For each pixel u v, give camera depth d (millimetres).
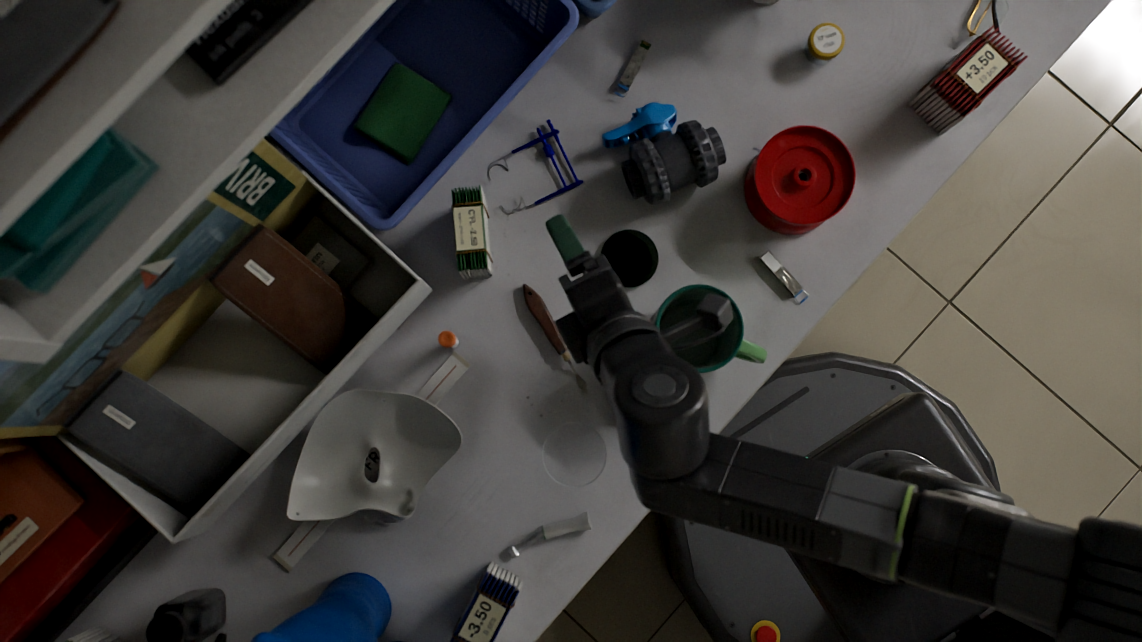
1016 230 2023
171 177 719
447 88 1174
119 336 956
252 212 988
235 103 723
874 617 1327
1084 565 722
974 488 1105
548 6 1102
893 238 1169
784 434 1739
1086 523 733
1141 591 687
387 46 1177
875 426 1350
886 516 817
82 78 562
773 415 1742
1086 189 2030
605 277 911
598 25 1184
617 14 1185
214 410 1102
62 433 1023
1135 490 1987
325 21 728
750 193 1152
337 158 1166
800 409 1743
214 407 1102
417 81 1165
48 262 690
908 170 1174
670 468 850
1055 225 2024
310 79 732
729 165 1173
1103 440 1993
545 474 1144
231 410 1102
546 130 1174
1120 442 1994
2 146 559
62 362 900
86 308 717
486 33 1179
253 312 1042
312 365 1107
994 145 2035
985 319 2009
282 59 726
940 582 789
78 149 571
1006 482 1985
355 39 743
